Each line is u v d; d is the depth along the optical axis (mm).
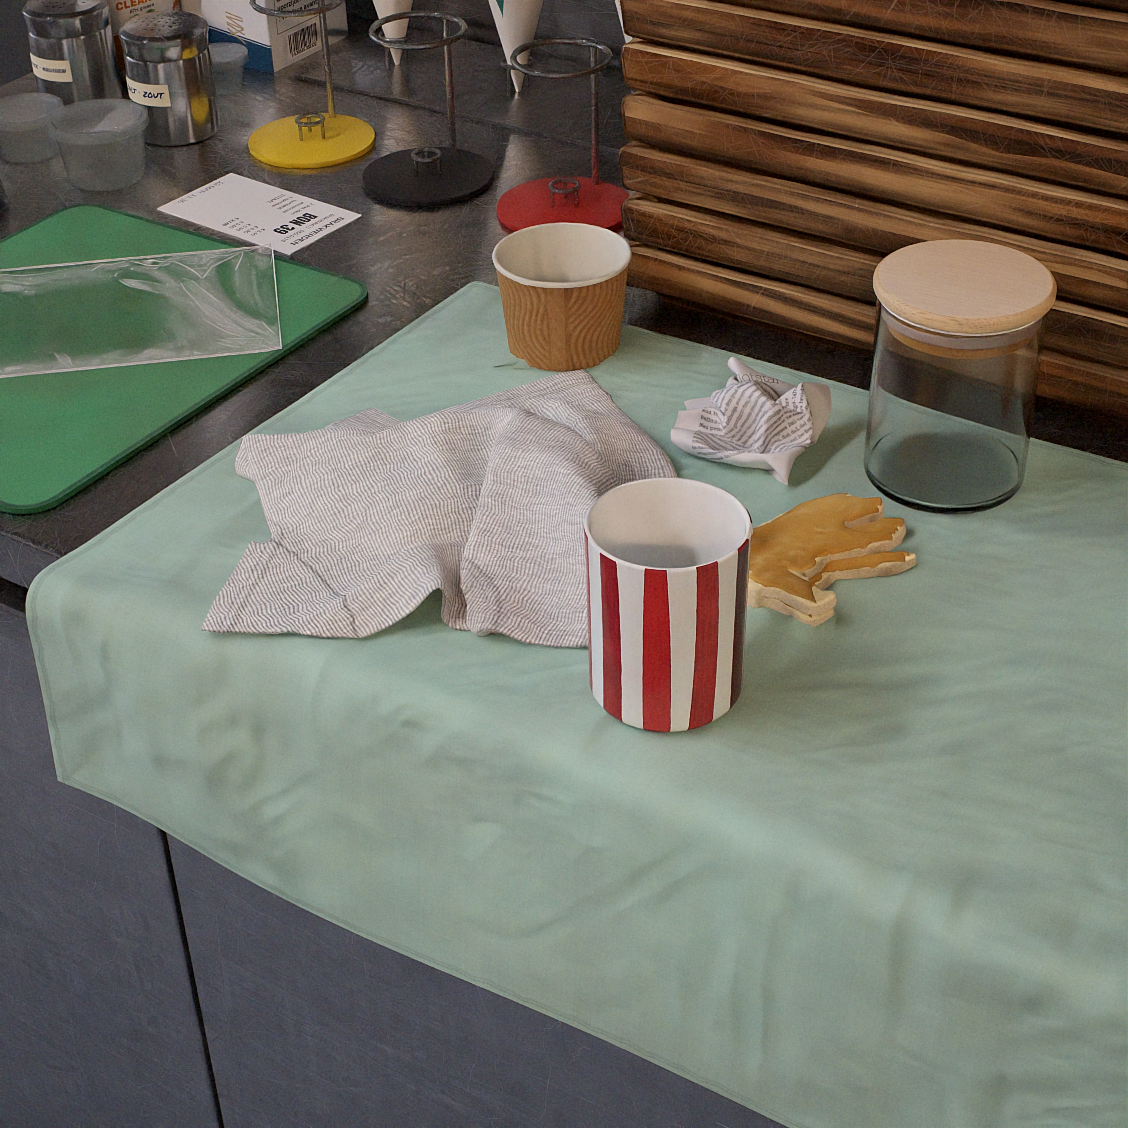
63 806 1288
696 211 1256
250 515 1100
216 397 1209
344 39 1744
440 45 1390
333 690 981
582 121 1563
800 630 994
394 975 1164
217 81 1665
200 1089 1394
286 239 1399
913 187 1135
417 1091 1221
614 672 918
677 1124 1078
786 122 1173
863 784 901
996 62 1066
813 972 886
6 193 1480
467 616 1000
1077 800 889
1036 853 861
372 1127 1278
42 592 1046
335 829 1021
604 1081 1097
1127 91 1033
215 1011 1318
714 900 900
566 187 1432
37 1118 1592
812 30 1118
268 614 1013
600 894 945
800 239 1204
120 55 1650
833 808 887
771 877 871
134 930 1323
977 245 1074
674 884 911
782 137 1168
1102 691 954
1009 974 816
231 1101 1375
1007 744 922
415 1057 1200
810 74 1154
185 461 1152
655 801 897
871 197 1175
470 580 1019
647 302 1308
